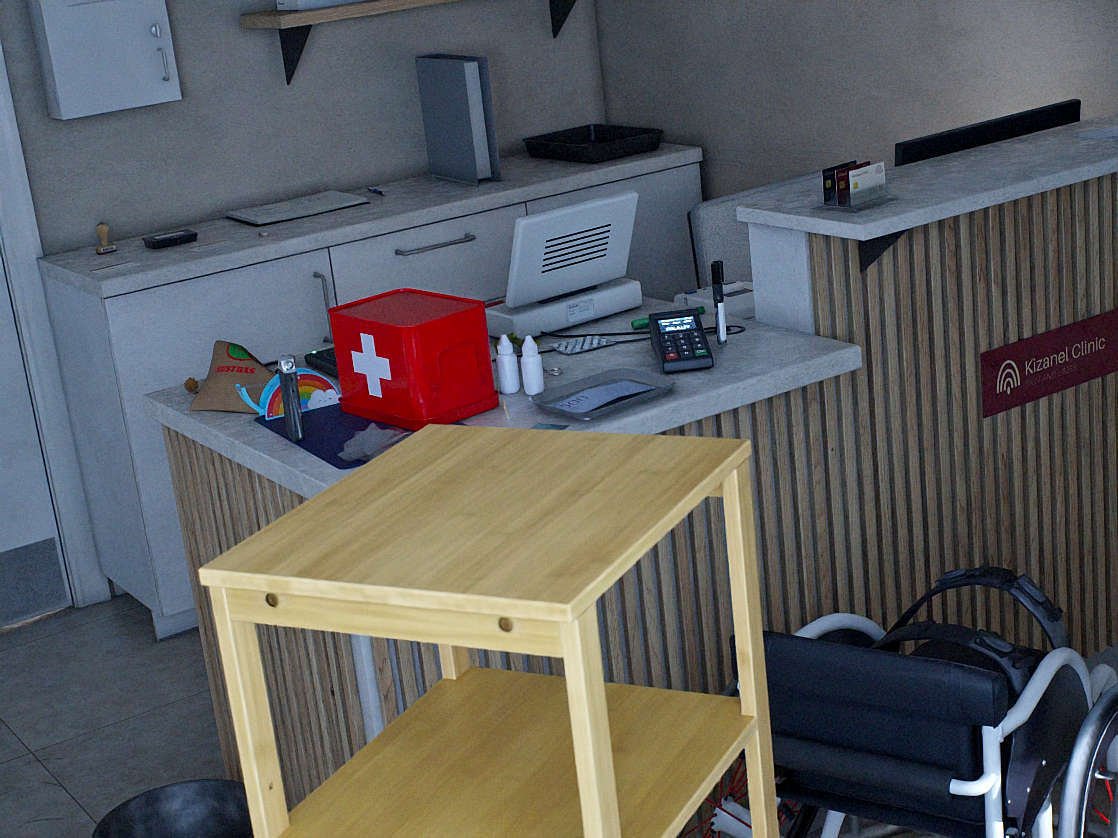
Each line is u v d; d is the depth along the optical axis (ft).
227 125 14.928
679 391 8.817
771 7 14.630
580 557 4.211
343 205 14.777
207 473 9.451
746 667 4.993
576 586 4.047
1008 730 6.839
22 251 14.133
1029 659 7.265
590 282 10.313
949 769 6.835
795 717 7.270
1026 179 9.548
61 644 14.270
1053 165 9.832
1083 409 10.839
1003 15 12.608
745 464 4.873
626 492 4.602
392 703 8.482
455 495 4.725
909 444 10.072
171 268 13.270
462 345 8.654
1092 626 11.288
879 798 7.392
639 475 4.716
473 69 15.032
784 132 14.892
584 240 10.091
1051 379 10.606
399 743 5.109
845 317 9.615
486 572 4.187
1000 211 10.165
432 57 15.654
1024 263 10.303
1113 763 8.679
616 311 10.375
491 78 16.235
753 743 5.063
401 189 15.376
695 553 9.358
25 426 14.456
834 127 14.366
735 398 8.842
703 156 15.891
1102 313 10.751
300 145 15.326
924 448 10.149
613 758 4.885
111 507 14.246
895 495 10.095
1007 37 12.628
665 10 15.811
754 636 4.989
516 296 9.998
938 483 10.299
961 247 10.000
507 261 14.936
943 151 10.815
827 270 9.544
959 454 10.310
